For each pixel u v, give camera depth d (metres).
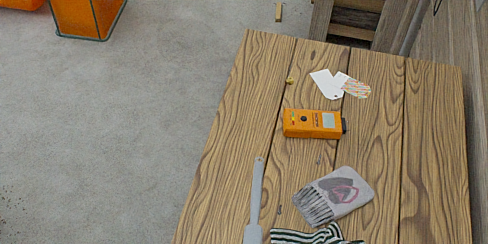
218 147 1.115
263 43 1.333
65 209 1.951
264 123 1.163
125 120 2.237
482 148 1.132
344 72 1.276
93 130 2.196
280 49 1.321
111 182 2.035
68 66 2.433
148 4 2.749
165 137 2.186
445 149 1.134
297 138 1.139
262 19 2.704
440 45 1.699
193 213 1.011
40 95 2.311
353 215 1.021
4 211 1.937
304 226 1.001
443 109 1.209
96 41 2.545
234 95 1.214
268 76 1.258
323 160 1.103
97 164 2.087
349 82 1.253
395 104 1.214
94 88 2.350
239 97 1.210
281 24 2.684
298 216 1.015
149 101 2.312
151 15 2.692
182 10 2.727
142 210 1.961
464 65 1.384
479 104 1.215
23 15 2.655
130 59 2.478
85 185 2.022
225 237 0.981
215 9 2.742
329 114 1.145
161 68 2.447
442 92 1.244
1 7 2.689
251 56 1.300
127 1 2.759
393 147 1.132
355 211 1.027
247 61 1.288
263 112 1.183
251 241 0.905
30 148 2.125
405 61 1.323
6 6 2.574
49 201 1.971
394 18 2.252
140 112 2.269
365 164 1.101
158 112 2.273
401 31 2.162
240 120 1.166
